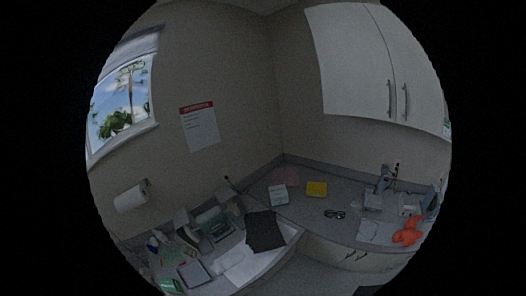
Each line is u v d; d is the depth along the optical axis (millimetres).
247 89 803
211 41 480
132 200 214
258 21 658
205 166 670
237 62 679
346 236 384
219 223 475
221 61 591
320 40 369
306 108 924
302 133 1046
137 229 215
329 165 934
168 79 386
